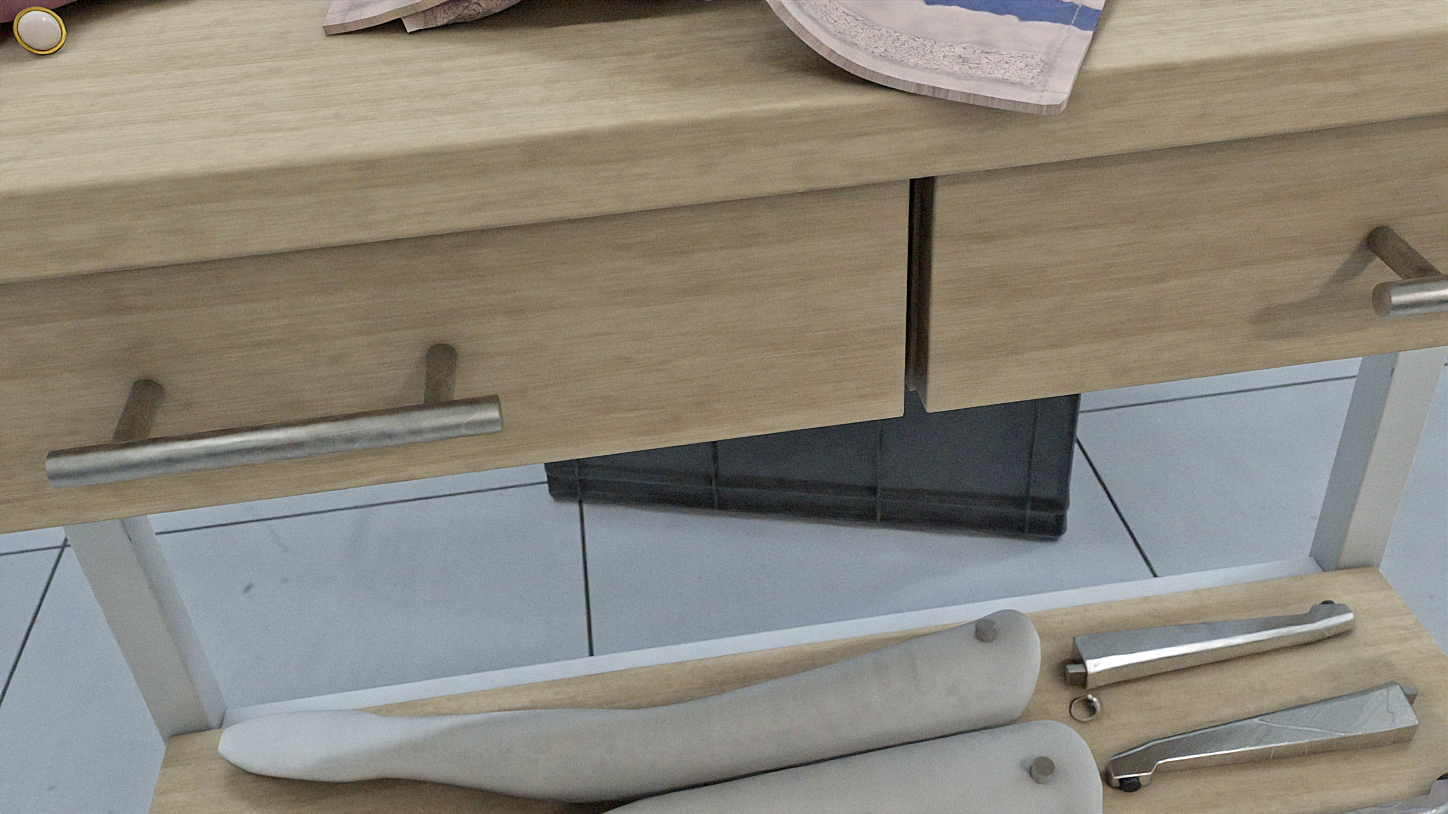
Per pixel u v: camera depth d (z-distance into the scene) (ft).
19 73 1.456
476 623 4.651
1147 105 1.329
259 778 3.261
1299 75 1.332
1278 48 1.315
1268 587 3.570
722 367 1.533
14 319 1.381
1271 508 4.882
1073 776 2.786
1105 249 1.508
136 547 3.056
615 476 5.028
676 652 3.578
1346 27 1.338
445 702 3.418
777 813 2.819
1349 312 1.608
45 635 4.741
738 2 1.508
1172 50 1.321
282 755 3.144
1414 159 1.494
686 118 1.273
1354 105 1.361
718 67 1.360
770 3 1.276
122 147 1.285
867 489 4.864
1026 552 4.771
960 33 1.342
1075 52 1.302
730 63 1.367
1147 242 1.511
